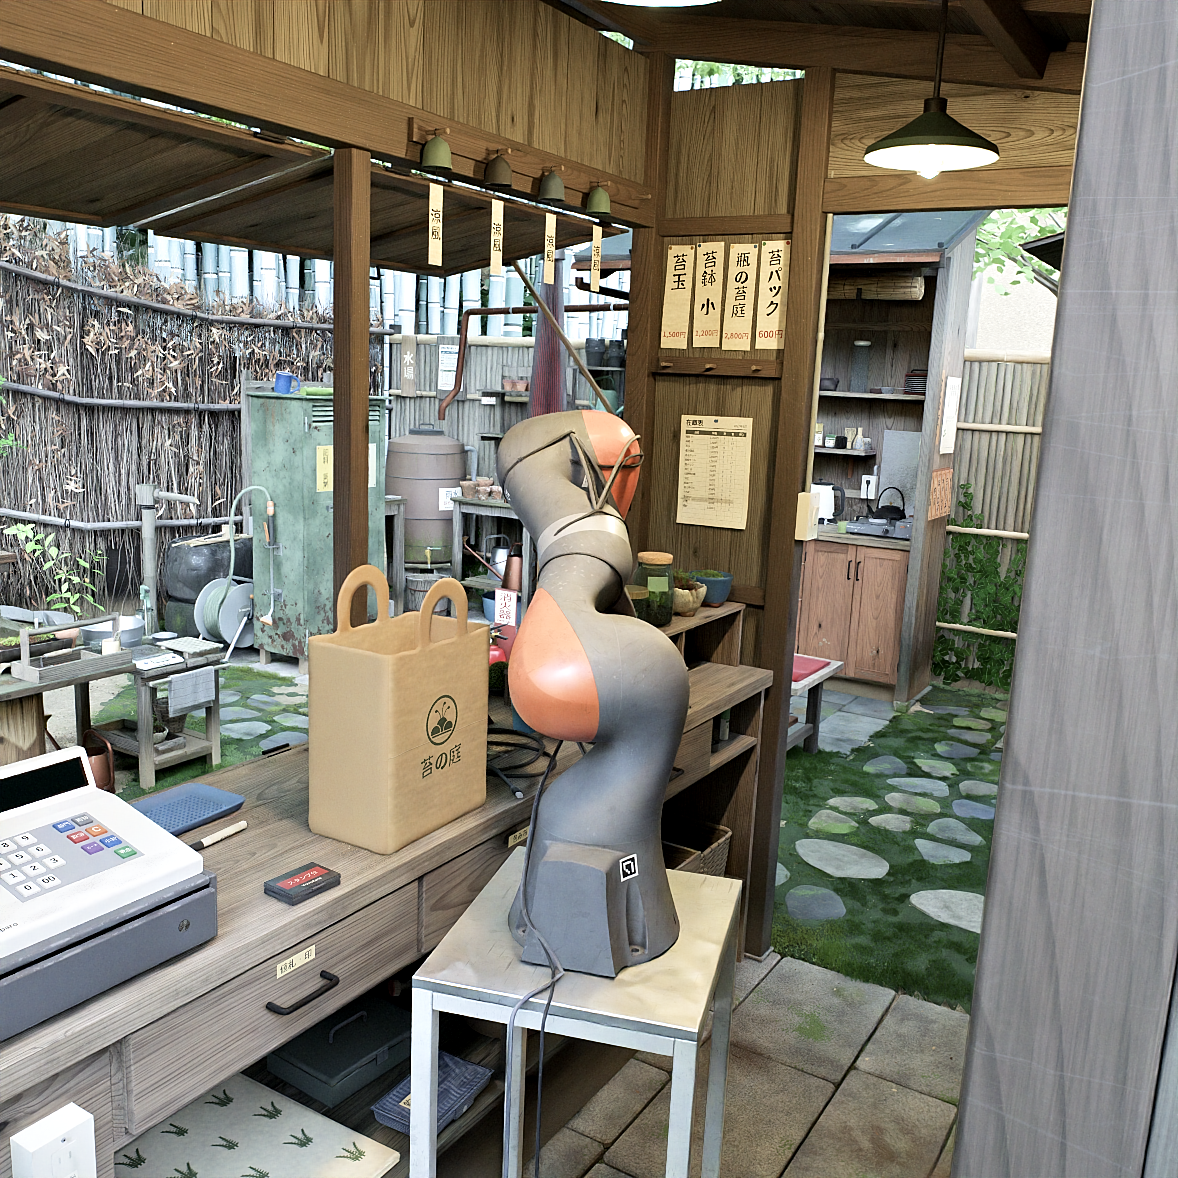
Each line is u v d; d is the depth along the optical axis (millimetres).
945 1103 2508
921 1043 2735
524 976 1420
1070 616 413
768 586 2921
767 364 2846
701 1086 2532
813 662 4675
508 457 1690
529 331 15569
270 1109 1994
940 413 5417
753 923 3085
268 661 5879
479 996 1388
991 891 444
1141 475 394
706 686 2747
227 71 1750
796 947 3144
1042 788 427
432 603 1729
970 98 2520
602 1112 2427
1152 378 388
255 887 1597
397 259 3039
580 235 2990
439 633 1940
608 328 12436
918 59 2545
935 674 6084
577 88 2632
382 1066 2118
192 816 1822
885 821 4121
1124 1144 429
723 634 2948
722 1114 1771
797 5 2645
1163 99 374
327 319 7340
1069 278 398
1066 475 407
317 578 5650
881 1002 2910
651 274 2976
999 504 5797
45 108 1699
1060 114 2427
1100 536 404
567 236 2985
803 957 3122
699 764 2608
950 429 5630
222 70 1742
